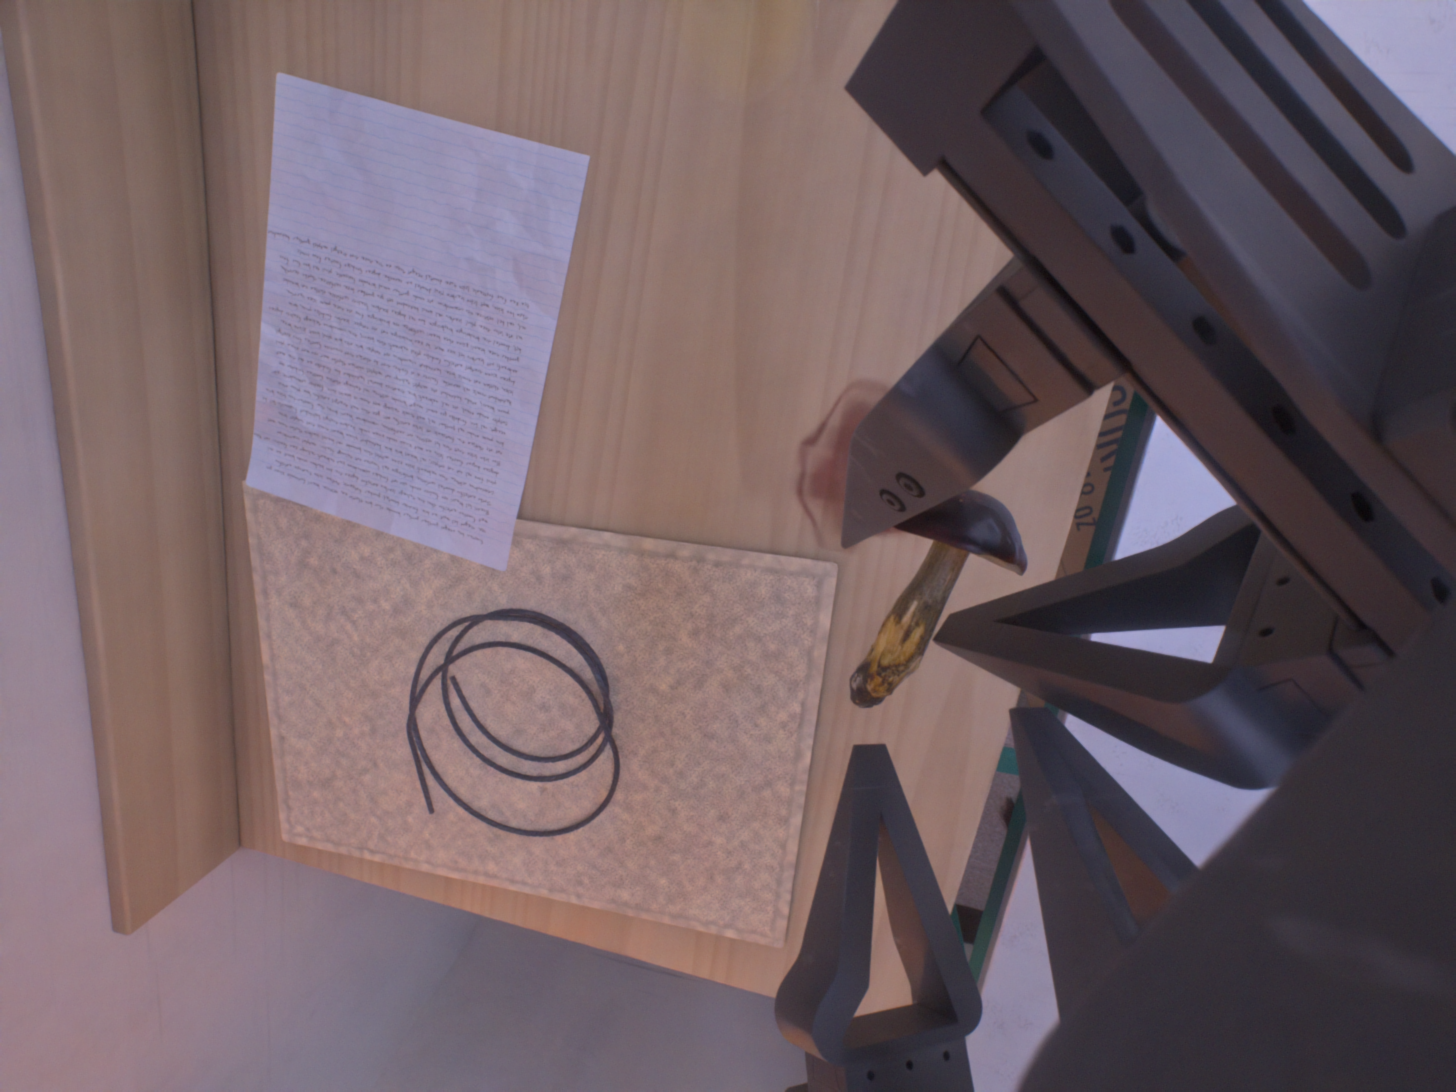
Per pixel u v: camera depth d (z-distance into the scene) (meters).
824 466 0.443
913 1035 0.175
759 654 0.480
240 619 0.557
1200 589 0.133
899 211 0.399
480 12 0.412
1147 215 0.087
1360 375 0.063
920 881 0.188
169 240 0.451
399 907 0.975
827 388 0.431
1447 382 0.057
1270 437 0.082
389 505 0.501
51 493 0.430
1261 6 0.085
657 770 0.518
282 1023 0.764
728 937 0.550
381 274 0.463
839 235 0.408
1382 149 0.087
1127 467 0.485
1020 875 0.552
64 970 0.503
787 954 0.544
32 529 0.424
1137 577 0.139
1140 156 0.062
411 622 0.524
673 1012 1.181
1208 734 0.107
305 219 0.463
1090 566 0.520
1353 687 0.095
